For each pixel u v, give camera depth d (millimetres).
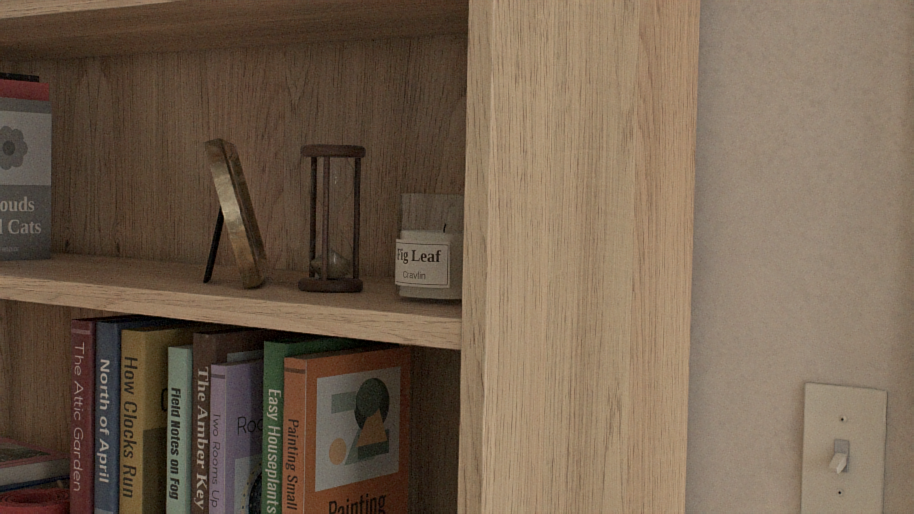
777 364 1143
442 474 1324
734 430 1168
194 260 1532
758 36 1146
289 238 1441
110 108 1614
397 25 1242
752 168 1152
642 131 1082
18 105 1496
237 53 1482
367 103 1371
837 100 1106
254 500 1226
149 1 1131
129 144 1595
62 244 1676
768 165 1144
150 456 1280
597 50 1023
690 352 1192
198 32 1336
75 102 1654
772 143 1141
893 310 1082
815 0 1115
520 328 957
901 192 1076
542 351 981
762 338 1151
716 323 1176
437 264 1047
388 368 1218
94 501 1311
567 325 1006
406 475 1246
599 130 1030
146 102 1575
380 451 1215
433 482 1331
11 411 1748
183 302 1115
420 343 965
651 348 1110
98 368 1301
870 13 1088
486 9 918
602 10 1026
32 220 1517
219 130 1502
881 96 1084
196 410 1225
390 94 1353
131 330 1296
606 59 1034
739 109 1158
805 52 1122
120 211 1607
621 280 1067
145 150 1578
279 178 1448
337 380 1164
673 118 1123
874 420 1088
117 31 1343
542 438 986
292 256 1439
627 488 1089
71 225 1664
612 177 1049
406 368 1239
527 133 953
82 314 1655
